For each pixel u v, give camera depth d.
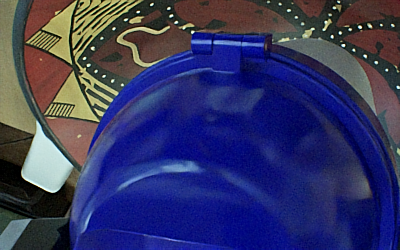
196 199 0.098
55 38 0.292
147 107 0.111
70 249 0.116
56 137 0.346
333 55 0.193
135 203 0.102
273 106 0.107
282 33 0.353
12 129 2.208
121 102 0.132
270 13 0.339
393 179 0.120
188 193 0.098
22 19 0.263
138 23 0.317
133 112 0.113
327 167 0.103
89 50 0.316
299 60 0.122
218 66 0.118
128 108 0.118
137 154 0.102
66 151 0.356
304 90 0.118
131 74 0.347
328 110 0.116
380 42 0.327
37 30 0.278
